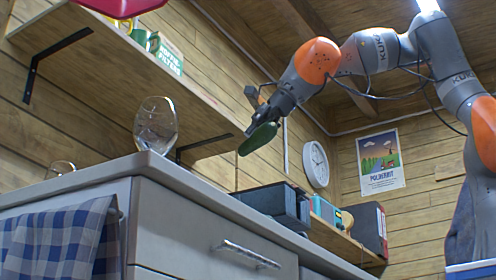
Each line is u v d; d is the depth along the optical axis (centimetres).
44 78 140.3
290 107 157.3
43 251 77.3
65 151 141.8
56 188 92.2
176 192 91.7
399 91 328.8
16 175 124.9
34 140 132.7
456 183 287.7
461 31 277.4
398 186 305.7
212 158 206.9
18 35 129.0
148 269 80.8
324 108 347.3
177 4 220.2
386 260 292.8
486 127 139.5
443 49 153.6
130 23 139.4
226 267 98.3
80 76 147.1
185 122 171.5
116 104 161.1
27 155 129.5
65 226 77.0
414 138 311.9
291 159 283.8
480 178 145.8
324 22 275.4
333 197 323.5
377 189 312.1
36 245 80.9
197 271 90.3
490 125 138.7
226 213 101.1
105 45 134.8
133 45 135.7
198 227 93.7
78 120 148.9
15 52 132.4
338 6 263.7
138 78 148.8
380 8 264.0
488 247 129.7
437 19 154.4
